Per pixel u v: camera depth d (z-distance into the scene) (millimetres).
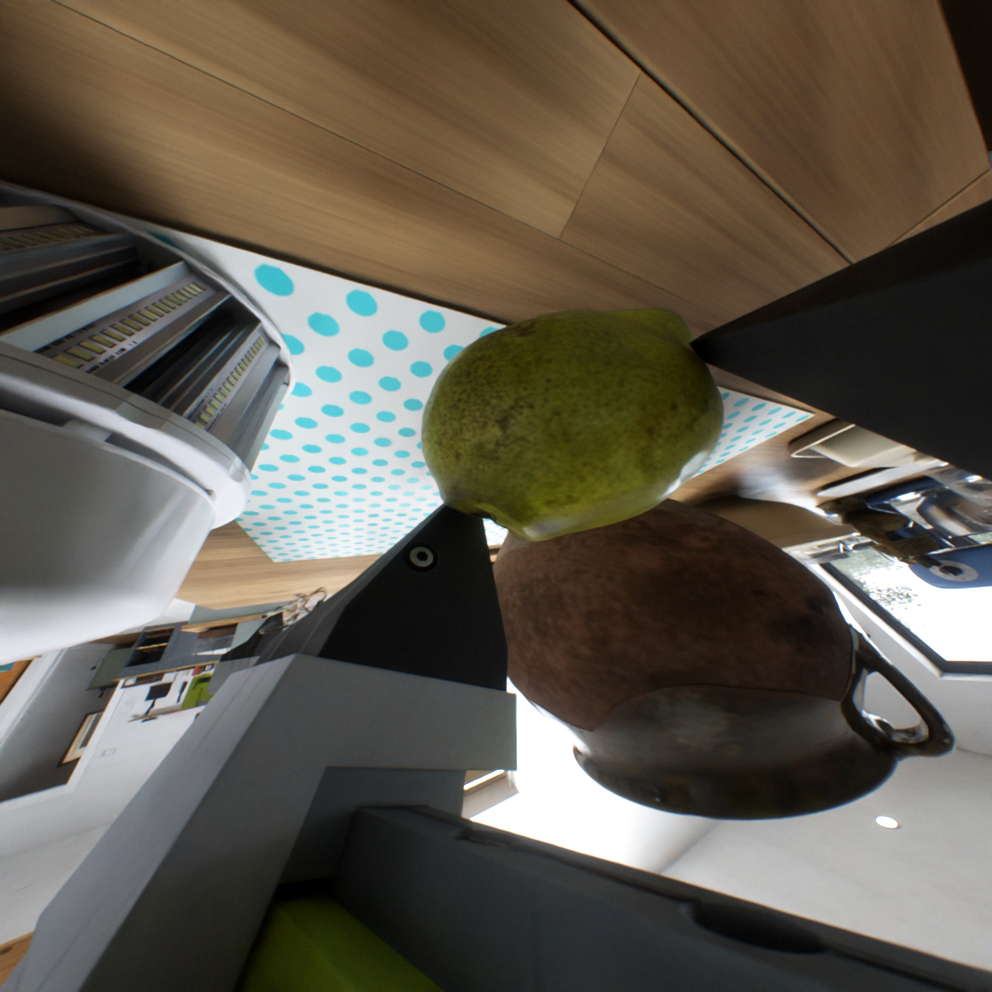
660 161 97
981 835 1204
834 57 83
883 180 114
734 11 73
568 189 99
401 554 55
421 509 316
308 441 184
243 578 433
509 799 1333
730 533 209
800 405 270
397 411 175
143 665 3762
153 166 78
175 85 68
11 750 3460
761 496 591
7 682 3572
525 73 76
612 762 176
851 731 153
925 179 117
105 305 64
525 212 102
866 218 126
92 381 51
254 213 90
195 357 91
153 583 56
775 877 1207
